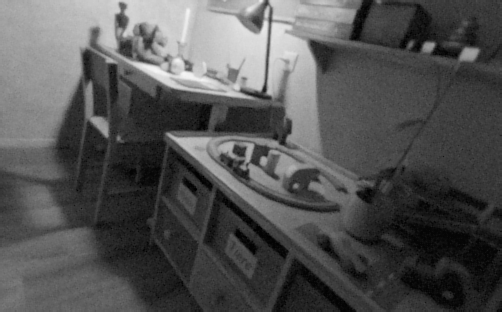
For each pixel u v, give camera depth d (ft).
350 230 2.494
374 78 3.741
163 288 3.544
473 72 2.575
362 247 2.374
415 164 2.962
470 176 3.042
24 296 3.005
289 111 4.811
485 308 1.974
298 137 4.698
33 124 5.711
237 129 5.818
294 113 4.736
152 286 3.528
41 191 4.640
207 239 3.179
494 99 2.876
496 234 2.329
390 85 3.597
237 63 5.729
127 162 5.294
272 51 5.029
